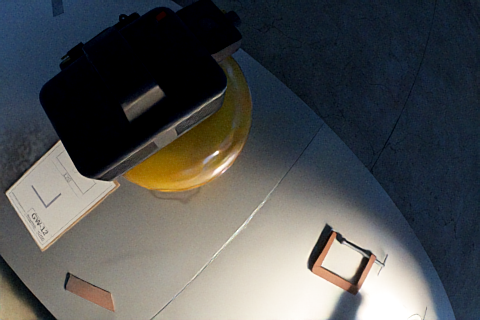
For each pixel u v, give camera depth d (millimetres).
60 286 880
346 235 714
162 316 810
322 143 752
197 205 816
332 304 703
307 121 766
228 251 788
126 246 848
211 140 624
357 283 677
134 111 451
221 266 789
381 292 663
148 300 823
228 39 504
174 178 660
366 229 699
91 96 513
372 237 692
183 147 628
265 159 786
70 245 883
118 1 916
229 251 788
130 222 851
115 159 497
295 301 732
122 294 839
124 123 497
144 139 489
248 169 794
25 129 945
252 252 774
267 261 762
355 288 678
